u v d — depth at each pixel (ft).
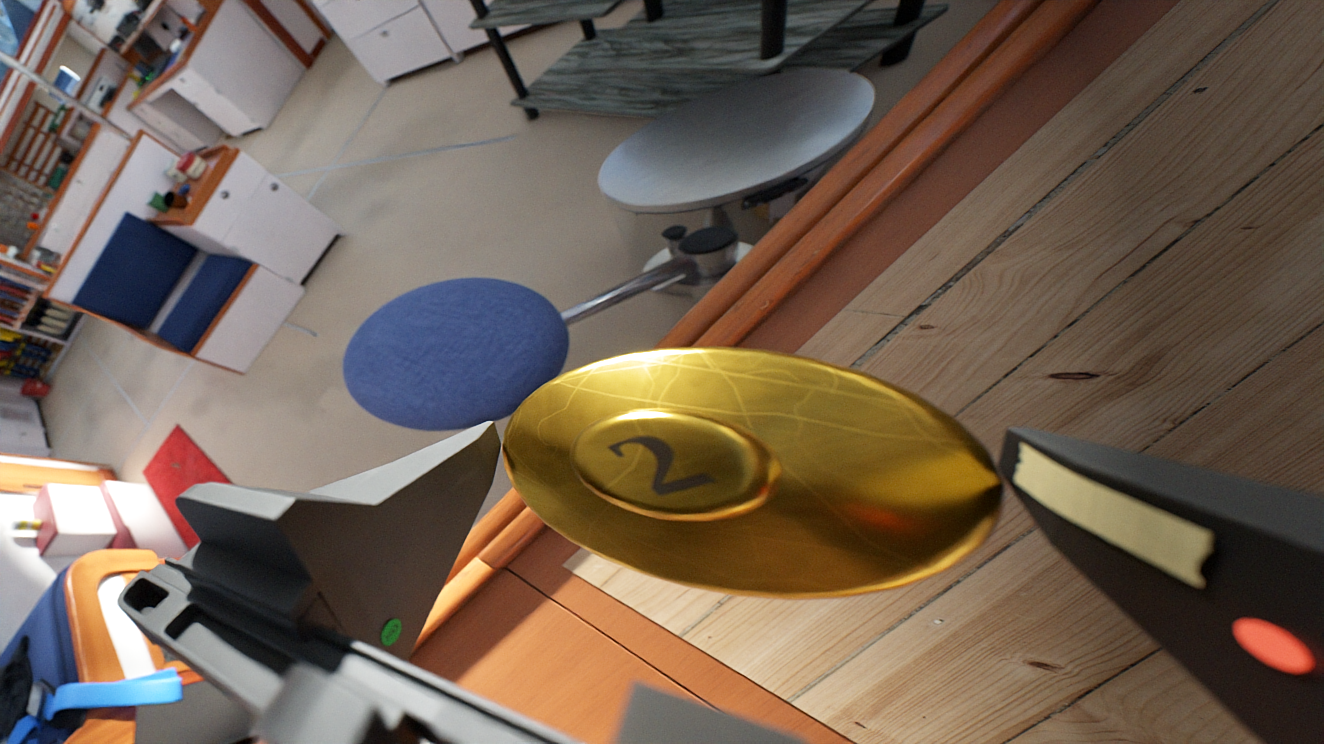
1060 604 0.621
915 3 2.510
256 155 10.123
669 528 0.265
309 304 6.437
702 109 2.338
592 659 0.952
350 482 0.290
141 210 6.236
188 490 0.260
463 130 5.487
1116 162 0.721
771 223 2.303
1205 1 0.719
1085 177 0.737
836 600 0.756
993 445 0.705
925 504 0.205
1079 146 0.753
